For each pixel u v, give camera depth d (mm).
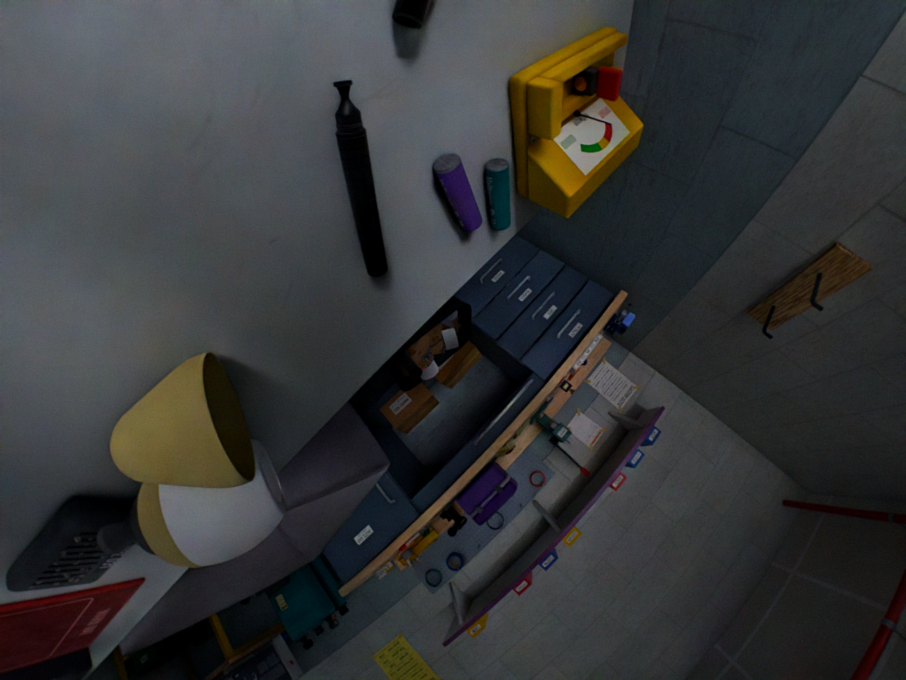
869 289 474
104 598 143
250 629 1510
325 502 786
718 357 1174
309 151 116
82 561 104
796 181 499
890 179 320
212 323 129
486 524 1576
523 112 177
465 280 290
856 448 731
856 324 549
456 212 201
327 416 258
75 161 56
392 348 270
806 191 492
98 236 72
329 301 181
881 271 427
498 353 1623
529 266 1582
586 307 1402
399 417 1604
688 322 1199
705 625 1025
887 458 616
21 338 62
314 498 580
